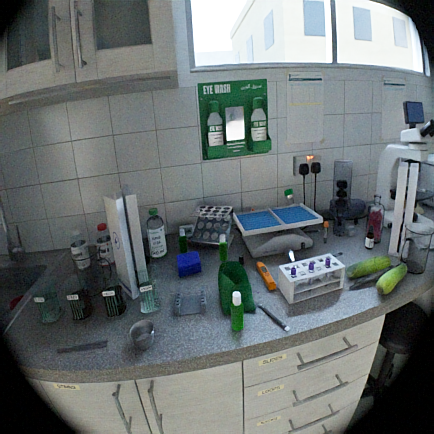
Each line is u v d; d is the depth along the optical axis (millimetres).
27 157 925
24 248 919
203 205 1089
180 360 481
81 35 603
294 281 591
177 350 504
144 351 505
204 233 1050
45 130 916
